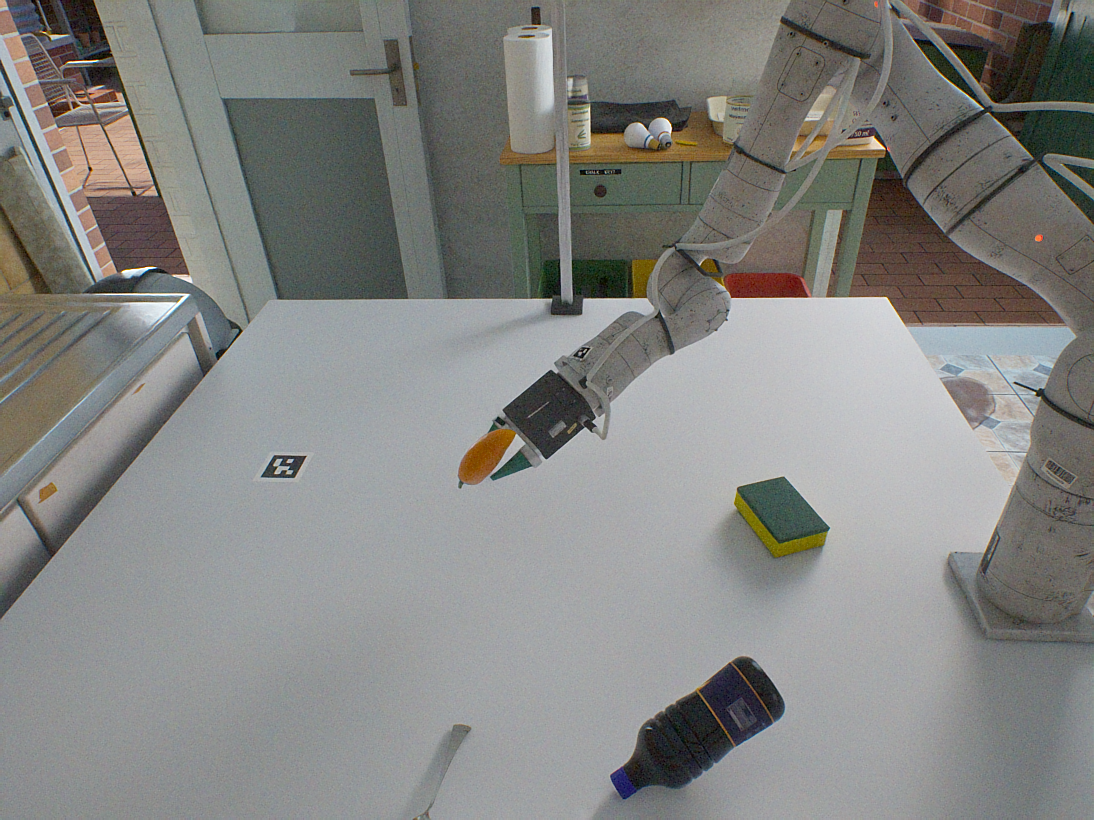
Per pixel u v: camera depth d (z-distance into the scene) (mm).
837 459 1026
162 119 2312
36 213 1605
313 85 2122
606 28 2058
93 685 779
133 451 1198
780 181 800
